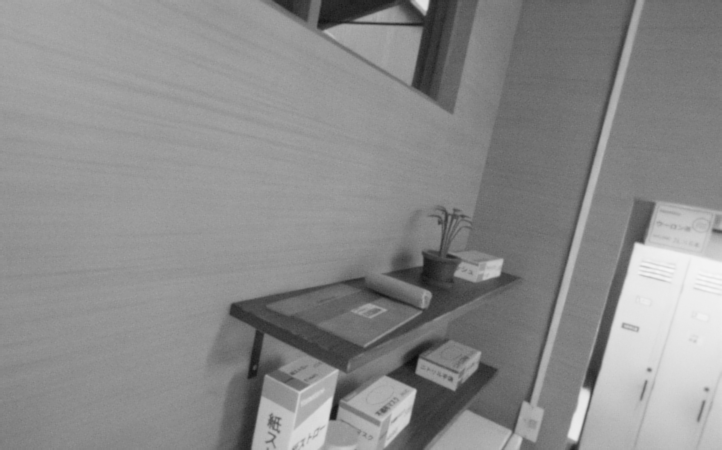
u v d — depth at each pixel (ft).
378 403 3.143
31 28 1.359
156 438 2.124
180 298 2.051
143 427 2.046
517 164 5.107
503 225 5.187
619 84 4.533
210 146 1.996
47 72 1.419
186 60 1.805
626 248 11.214
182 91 1.821
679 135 4.293
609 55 4.617
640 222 11.058
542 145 4.963
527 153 5.049
